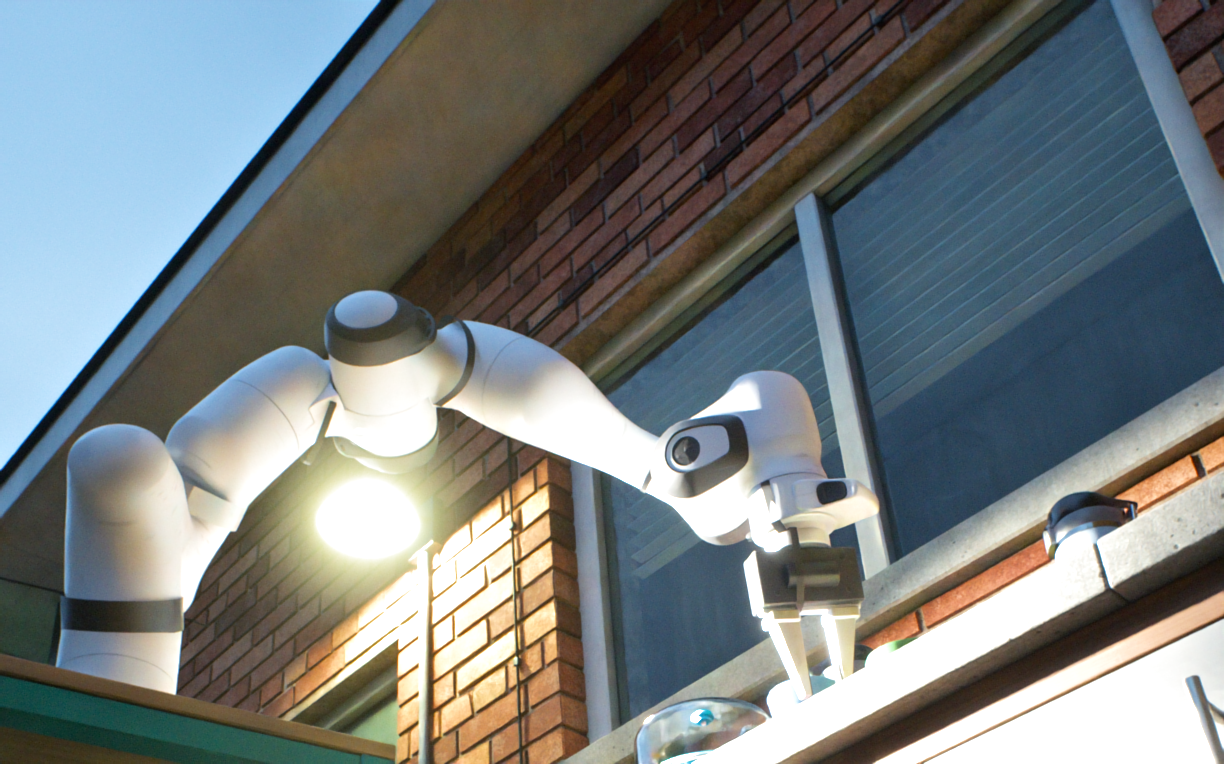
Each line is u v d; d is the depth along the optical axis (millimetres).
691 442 1414
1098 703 1090
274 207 3507
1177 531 1052
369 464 1595
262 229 3562
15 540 4536
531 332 3121
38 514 4436
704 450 1406
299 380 1501
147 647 1306
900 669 1209
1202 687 987
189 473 1456
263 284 3718
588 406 1532
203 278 3669
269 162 3550
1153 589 1086
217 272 3668
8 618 4900
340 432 1559
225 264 3648
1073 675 1116
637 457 1565
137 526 1324
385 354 1469
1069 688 1116
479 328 1534
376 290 1496
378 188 3488
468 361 1498
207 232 3749
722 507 1457
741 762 1318
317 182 3455
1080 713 1099
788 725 1287
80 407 4131
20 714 1022
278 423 1477
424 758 2876
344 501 3034
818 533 1390
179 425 1450
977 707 1175
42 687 1038
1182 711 1036
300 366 1509
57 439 4208
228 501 1464
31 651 5088
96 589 1312
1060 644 1134
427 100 3286
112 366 4018
